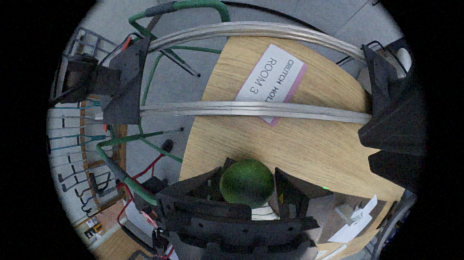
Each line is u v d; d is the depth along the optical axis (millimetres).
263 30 140
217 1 155
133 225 1386
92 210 560
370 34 336
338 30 567
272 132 172
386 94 104
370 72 115
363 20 280
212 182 102
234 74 168
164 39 153
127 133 1119
